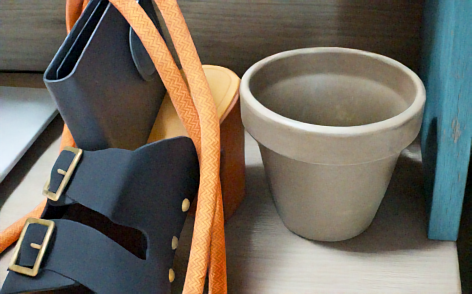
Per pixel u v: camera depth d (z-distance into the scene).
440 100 0.445
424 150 0.539
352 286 0.444
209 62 0.686
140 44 0.435
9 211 0.522
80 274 0.363
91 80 0.384
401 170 0.550
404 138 0.426
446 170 0.450
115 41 0.413
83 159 0.387
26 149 0.568
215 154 0.405
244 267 0.463
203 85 0.408
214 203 0.406
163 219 0.405
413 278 0.447
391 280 0.447
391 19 0.635
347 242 0.480
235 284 0.450
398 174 0.546
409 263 0.460
